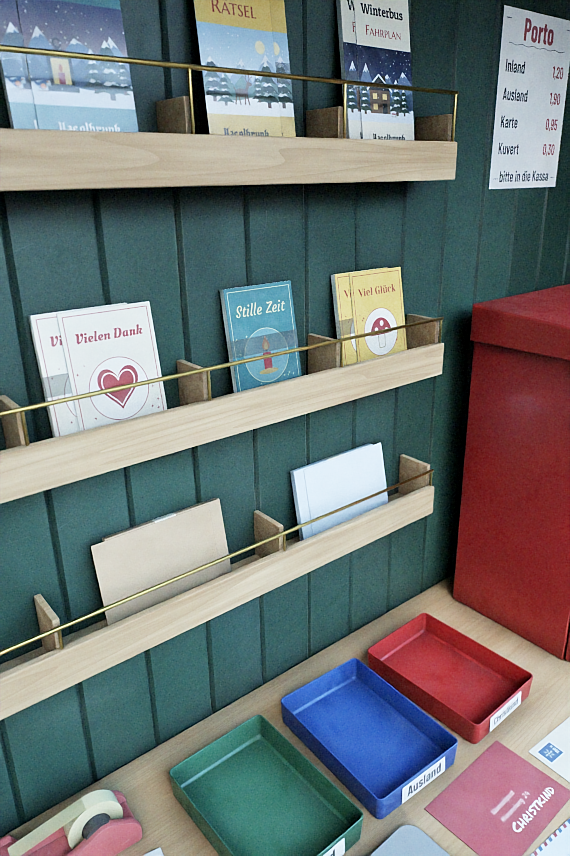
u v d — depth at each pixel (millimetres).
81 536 765
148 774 881
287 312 851
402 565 1196
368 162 796
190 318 780
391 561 1171
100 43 616
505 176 1084
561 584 1039
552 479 1007
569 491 989
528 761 889
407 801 836
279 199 815
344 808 805
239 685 1004
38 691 700
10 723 770
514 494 1069
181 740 933
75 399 644
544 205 1185
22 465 623
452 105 967
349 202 890
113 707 861
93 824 754
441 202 1005
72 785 852
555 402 973
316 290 894
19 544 719
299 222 844
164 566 824
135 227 708
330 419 977
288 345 857
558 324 930
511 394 1030
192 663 930
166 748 921
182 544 838
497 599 1149
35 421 699
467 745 916
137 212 705
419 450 1136
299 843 781
